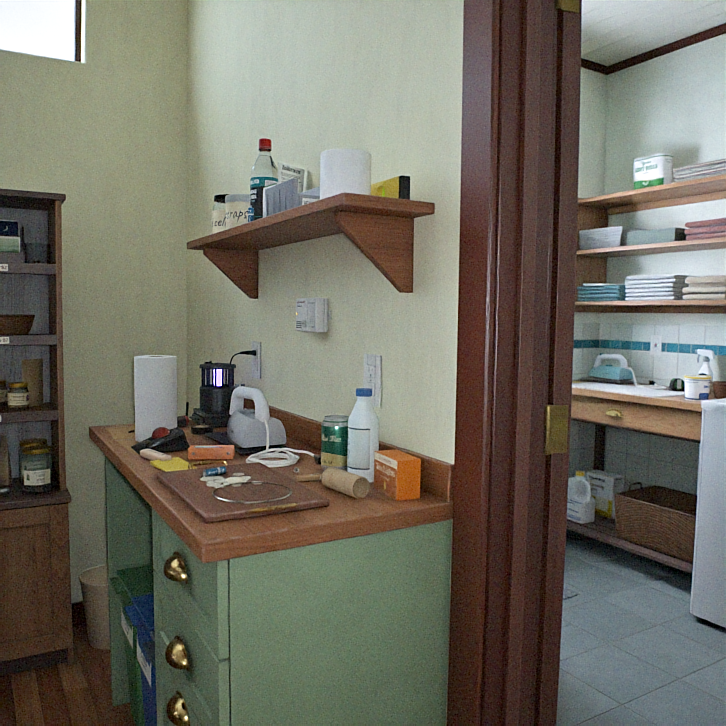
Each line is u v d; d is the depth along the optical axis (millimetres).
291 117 1832
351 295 1565
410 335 1359
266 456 1595
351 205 1187
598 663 2378
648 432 3174
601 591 3020
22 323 2263
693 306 3481
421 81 1303
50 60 2444
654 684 2234
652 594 2985
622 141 3856
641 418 3184
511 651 1192
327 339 1676
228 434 1766
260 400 1652
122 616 2016
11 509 2166
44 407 2370
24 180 2431
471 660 1186
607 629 2645
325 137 1660
